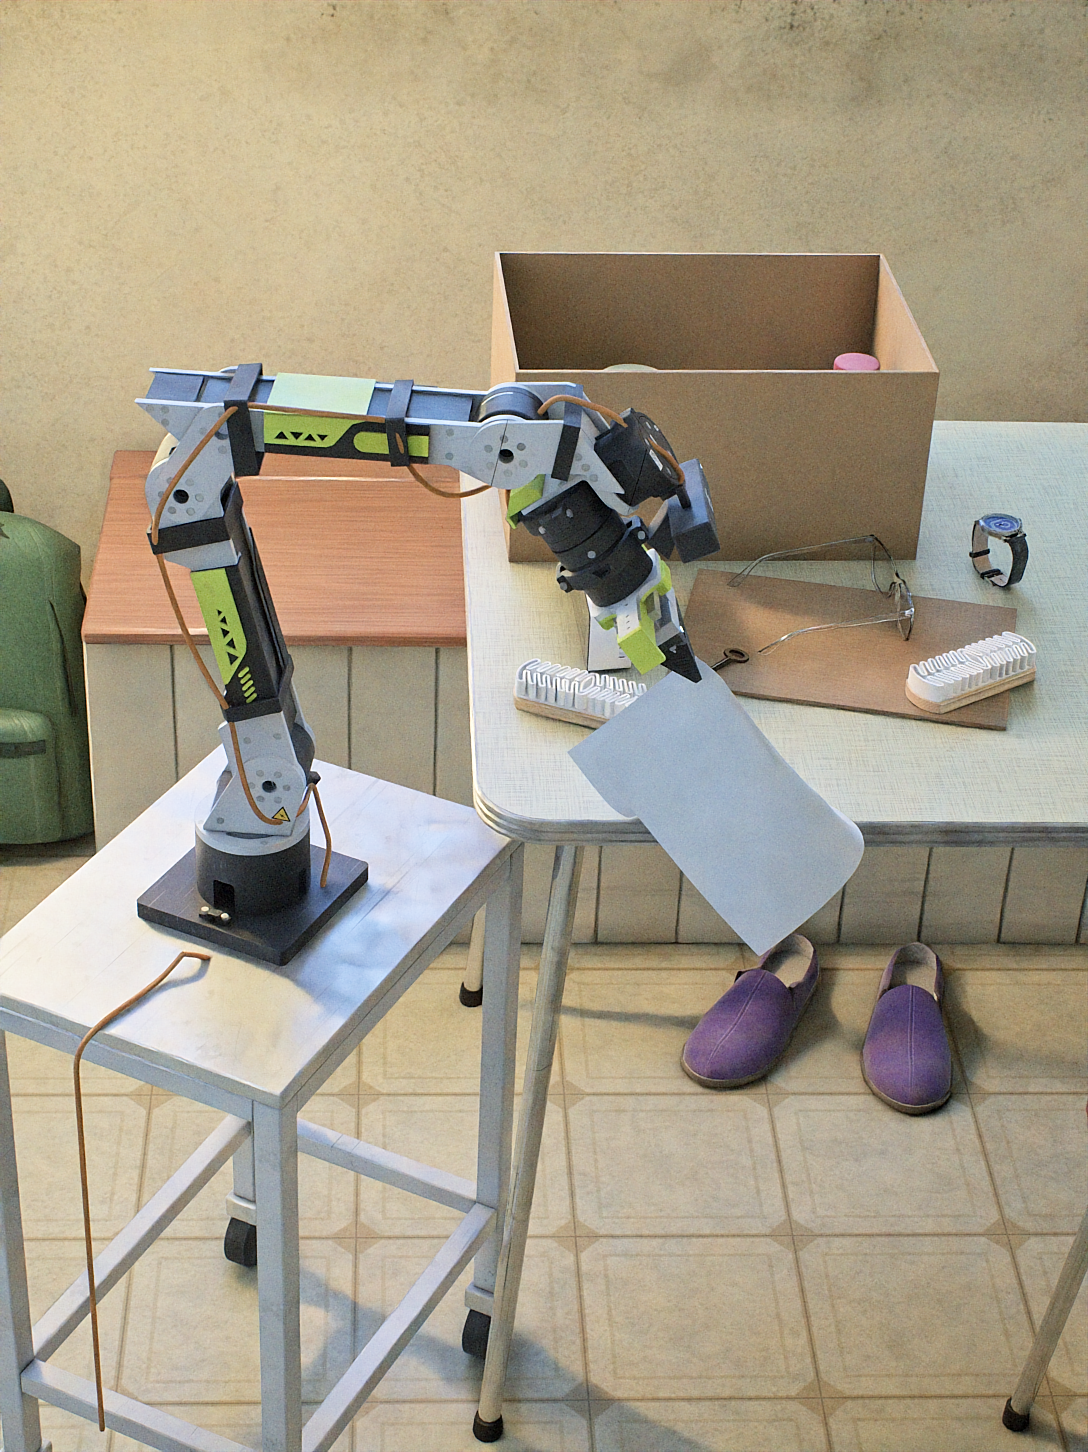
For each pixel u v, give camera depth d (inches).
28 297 126.67
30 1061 118.91
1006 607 97.28
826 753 88.84
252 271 126.54
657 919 127.29
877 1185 114.37
